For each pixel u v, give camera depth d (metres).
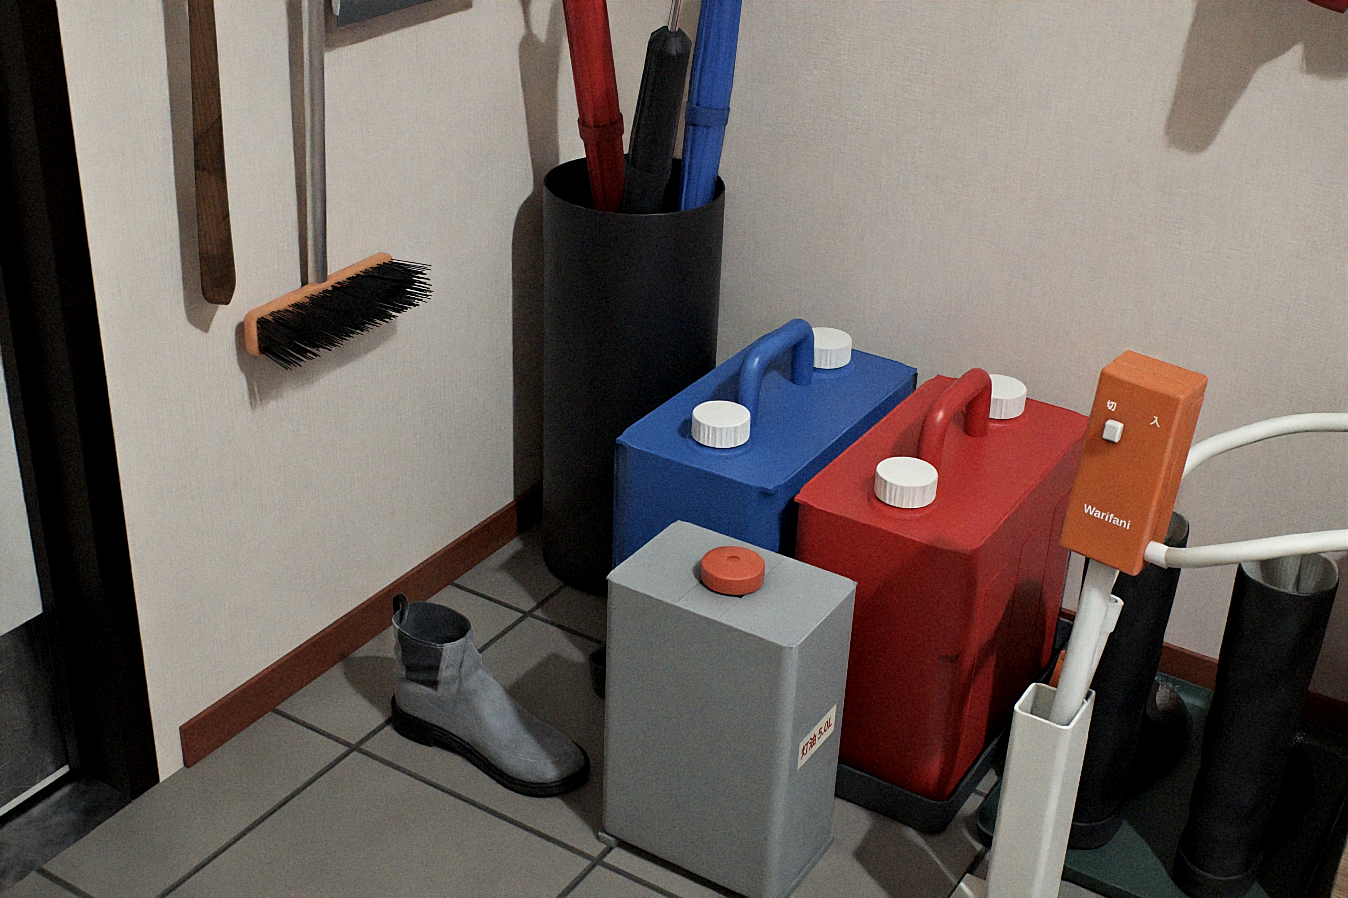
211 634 1.685
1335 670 1.782
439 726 1.734
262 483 1.687
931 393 1.815
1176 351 1.740
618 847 1.623
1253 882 1.596
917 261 1.860
